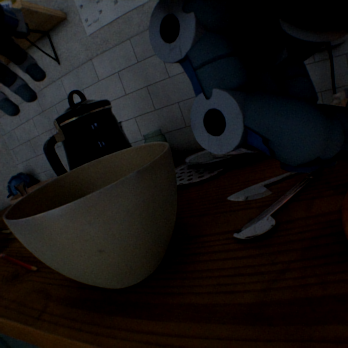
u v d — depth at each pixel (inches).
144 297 8.46
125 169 12.80
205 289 7.90
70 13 25.88
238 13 2.85
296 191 11.71
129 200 6.82
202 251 10.02
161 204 7.86
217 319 6.56
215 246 10.04
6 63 31.48
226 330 6.10
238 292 7.27
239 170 17.32
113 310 8.24
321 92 20.97
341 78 19.82
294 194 11.28
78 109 13.27
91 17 25.26
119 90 27.90
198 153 24.61
